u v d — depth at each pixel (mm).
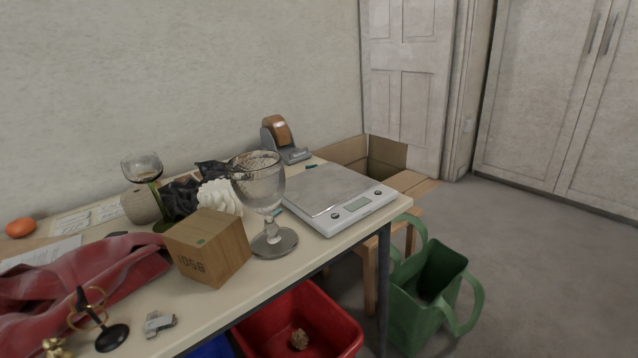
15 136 557
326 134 1141
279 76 921
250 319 999
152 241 449
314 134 1100
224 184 529
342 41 1036
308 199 575
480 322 1080
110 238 447
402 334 960
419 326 871
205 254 375
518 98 1725
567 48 1431
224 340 833
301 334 1033
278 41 877
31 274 376
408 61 1965
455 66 1750
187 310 376
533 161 1794
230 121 866
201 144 832
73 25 560
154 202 569
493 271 1309
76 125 623
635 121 1316
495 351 970
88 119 635
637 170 1377
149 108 712
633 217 1454
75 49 577
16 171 576
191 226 411
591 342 952
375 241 940
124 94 666
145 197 553
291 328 1118
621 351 907
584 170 1579
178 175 789
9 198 581
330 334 1002
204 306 381
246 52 825
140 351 323
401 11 1855
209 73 779
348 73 1107
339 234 507
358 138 1143
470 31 1596
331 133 1157
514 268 1313
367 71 1151
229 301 387
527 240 1480
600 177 1526
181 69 729
